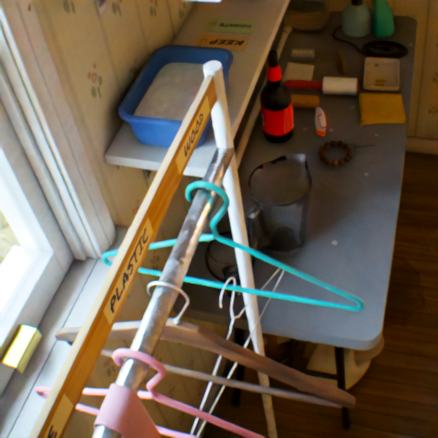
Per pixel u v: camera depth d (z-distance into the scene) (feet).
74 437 3.415
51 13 2.814
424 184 8.233
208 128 3.460
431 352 6.390
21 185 2.959
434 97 8.003
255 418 6.099
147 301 4.339
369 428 5.853
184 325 2.334
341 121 5.694
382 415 5.940
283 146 5.537
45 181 3.066
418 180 8.302
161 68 3.812
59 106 2.882
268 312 4.277
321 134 5.561
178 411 5.284
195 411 2.170
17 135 2.887
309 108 5.888
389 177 5.097
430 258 7.321
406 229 7.705
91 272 3.460
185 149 2.191
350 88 5.850
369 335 4.034
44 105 2.804
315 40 6.741
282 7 4.456
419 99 8.100
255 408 6.184
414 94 8.070
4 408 2.853
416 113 8.274
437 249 7.405
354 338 4.033
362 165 5.240
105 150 3.501
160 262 4.513
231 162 2.745
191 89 3.609
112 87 3.501
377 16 6.490
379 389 6.160
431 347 6.434
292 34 6.883
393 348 6.496
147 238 1.939
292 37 6.837
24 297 3.095
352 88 5.845
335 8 7.544
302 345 6.651
